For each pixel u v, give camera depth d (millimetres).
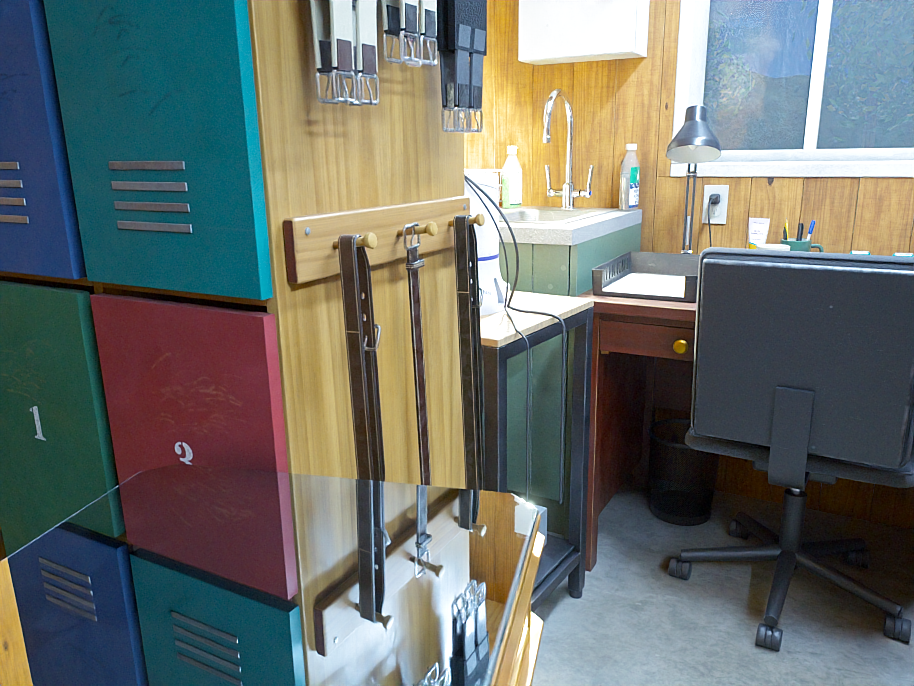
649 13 2161
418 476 1083
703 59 2279
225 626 542
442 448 1139
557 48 2173
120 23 762
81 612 561
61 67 822
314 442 860
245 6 698
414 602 566
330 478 783
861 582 1901
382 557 630
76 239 902
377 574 605
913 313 1340
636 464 2373
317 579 599
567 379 1940
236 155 730
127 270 852
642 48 2144
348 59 744
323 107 807
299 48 764
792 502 1792
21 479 1081
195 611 560
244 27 700
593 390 1829
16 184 912
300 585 591
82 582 600
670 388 2342
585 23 2118
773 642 1630
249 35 706
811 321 1433
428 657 505
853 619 1754
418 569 611
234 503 731
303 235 775
